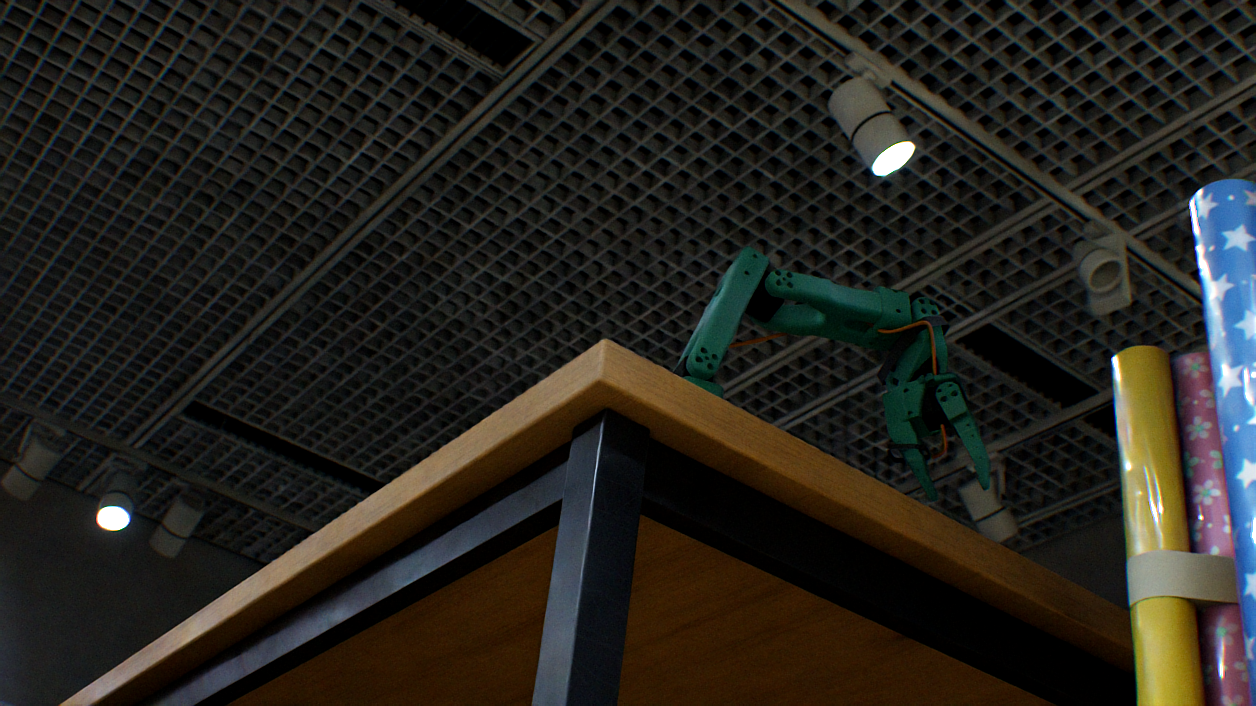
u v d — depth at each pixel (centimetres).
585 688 81.8
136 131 514.2
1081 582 647.2
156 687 142.0
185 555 765.4
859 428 620.2
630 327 574.0
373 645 126.8
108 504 529.2
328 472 698.6
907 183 490.3
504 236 540.7
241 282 578.3
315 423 661.7
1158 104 445.7
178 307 596.4
